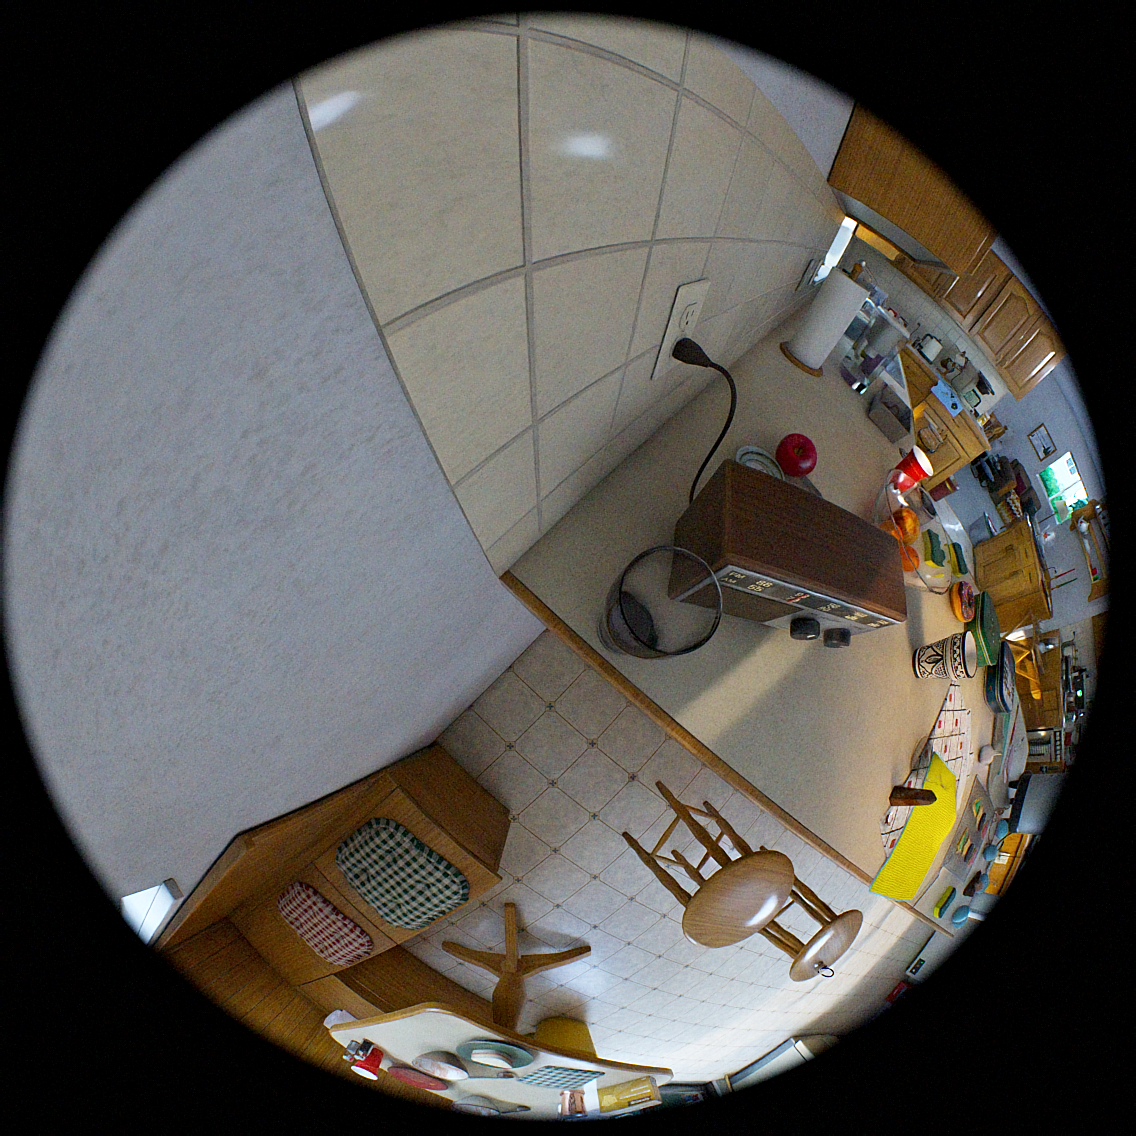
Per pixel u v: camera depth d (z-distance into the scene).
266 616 0.128
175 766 0.089
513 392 0.165
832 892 0.703
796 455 0.384
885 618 0.217
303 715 0.216
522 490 0.265
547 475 0.281
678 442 0.451
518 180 0.060
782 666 0.338
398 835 0.589
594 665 0.343
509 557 0.354
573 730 1.125
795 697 0.324
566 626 0.357
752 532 0.234
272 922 0.365
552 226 0.088
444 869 0.564
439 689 0.566
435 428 0.141
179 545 0.066
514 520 0.295
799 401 0.520
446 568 0.271
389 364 0.103
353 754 0.407
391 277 0.068
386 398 0.114
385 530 0.174
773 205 0.146
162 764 0.077
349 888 0.509
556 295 0.126
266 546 0.107
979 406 0.846
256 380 0.063
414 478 0.165
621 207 0.094
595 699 1.167
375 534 0.169
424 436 0.147
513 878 0.891
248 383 0.061
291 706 0.192
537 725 1.130
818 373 0.563
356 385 0.098
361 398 0.104
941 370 1.028
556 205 0.078
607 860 0.927
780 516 0.241
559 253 0.104
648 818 0.993
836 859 0.224
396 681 0.355
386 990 0.376
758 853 0.453
